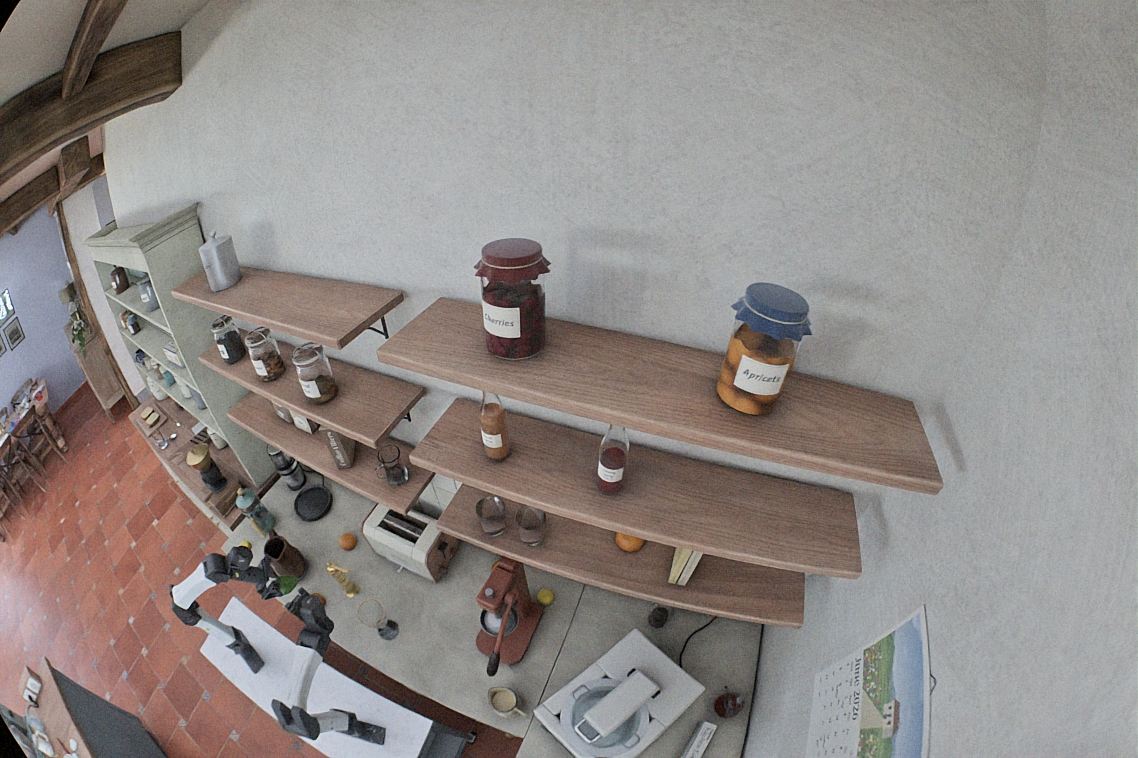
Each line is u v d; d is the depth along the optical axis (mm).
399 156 680
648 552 967
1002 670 231
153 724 807
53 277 2105
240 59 602
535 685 1038
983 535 390
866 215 501
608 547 976
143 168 960
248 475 1537
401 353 662
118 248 876
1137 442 133
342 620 1117
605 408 580
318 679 981
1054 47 164
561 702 843
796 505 763
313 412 909
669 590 883
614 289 716
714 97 485
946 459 549
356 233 818
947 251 471
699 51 451
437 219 739
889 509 708
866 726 441
